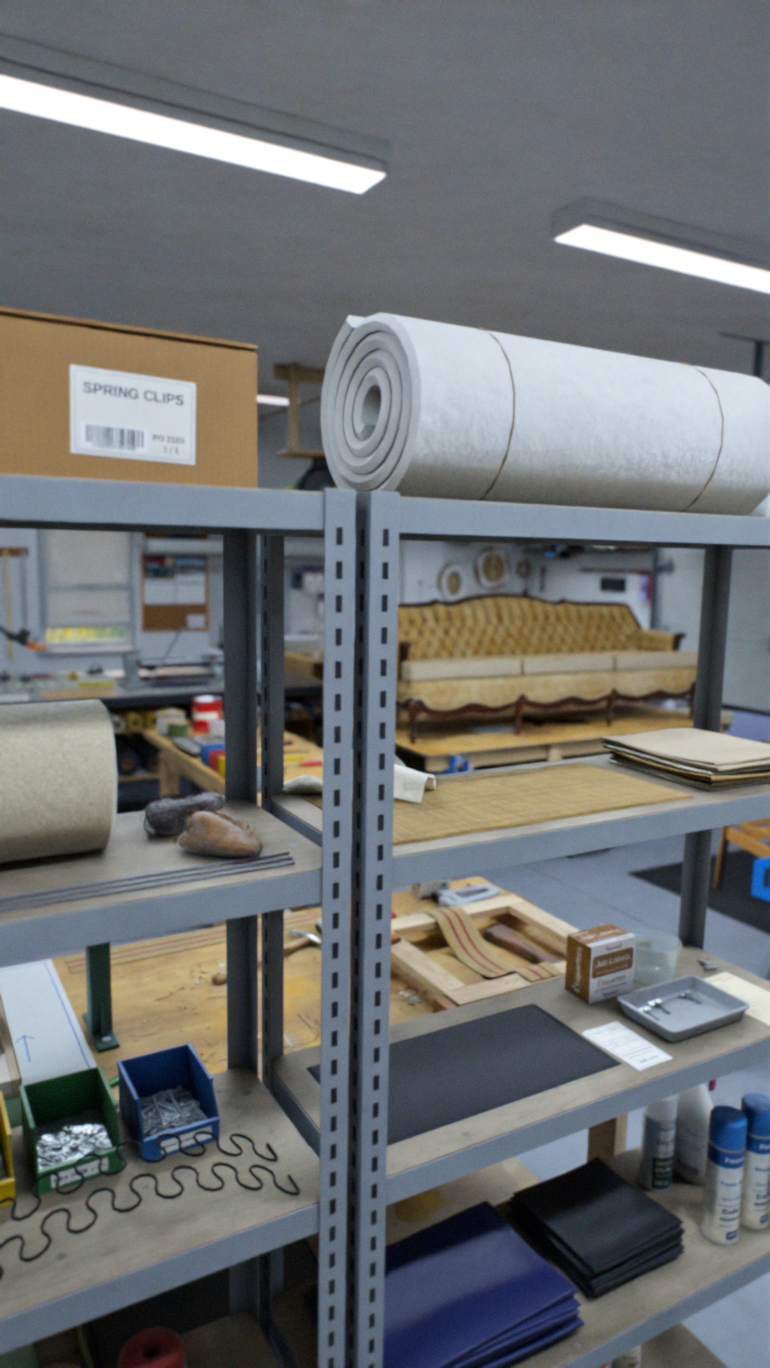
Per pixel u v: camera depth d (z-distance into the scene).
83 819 1.036
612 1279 1.535
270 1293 1.473
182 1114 1.261
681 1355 1.916
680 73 2.264
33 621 7.617
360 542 1.053
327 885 1.065
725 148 2.667
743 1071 3.175
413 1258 1.511
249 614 1.319
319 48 2.181
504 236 3.421
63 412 0.897
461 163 2.799
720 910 4.639
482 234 3.404
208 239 3.510
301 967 2.019
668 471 1.327
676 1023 1.571
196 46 2.182
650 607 8.429
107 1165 1.167
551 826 1.246
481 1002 1.642
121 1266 1.018
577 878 5.085
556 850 1.241
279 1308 1.491
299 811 1.298
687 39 2.117
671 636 6.225
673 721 6.041
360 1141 1.144
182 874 1.024
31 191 3.074
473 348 1.147
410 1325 1.375
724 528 1.316
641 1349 1.929
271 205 3.160
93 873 1.031
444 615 5.846
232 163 2.827
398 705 5.252
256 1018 1.391
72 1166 1.145
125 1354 1.305
